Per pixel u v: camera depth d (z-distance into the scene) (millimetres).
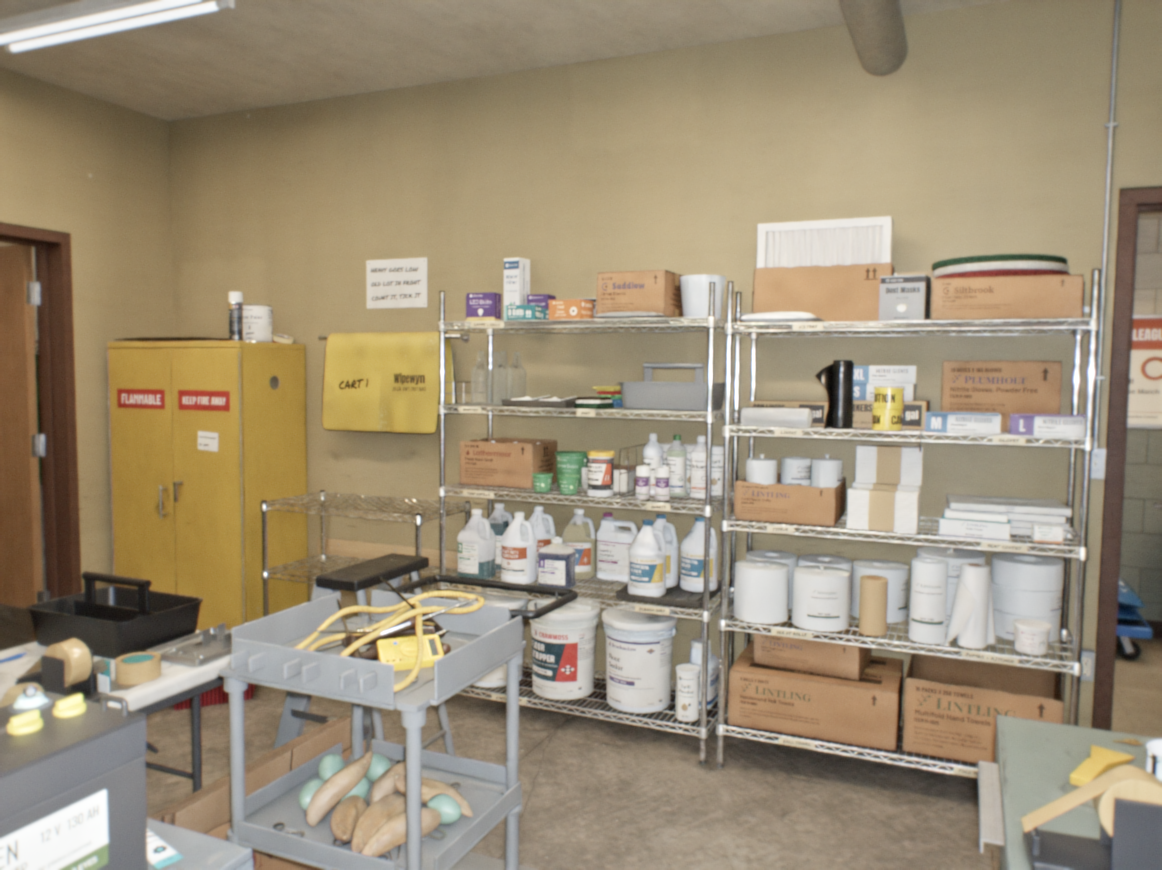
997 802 1559
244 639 1863
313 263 4630
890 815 3057
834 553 3656
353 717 2167
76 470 4534
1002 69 3304
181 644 2482
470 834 1777
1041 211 3281
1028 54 3267
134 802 1030
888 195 3489
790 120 3621
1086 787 1288
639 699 3562
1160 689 4328
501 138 4150
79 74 4202
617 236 3950
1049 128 3254
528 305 3649
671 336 3878
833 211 3575
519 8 3395
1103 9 3165
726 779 3318
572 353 4072
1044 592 3102
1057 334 3252
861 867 2731
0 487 4650
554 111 4035
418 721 1619
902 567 3382
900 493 3108
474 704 4046
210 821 1990
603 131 3946
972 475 3429
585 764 3434
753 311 3529
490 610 2037
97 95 4521
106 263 4649
